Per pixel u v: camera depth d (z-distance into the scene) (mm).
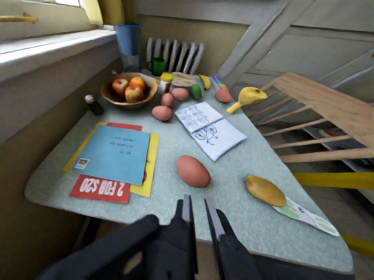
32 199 166
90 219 497
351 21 478
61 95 247
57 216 310
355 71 642
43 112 213
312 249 148
